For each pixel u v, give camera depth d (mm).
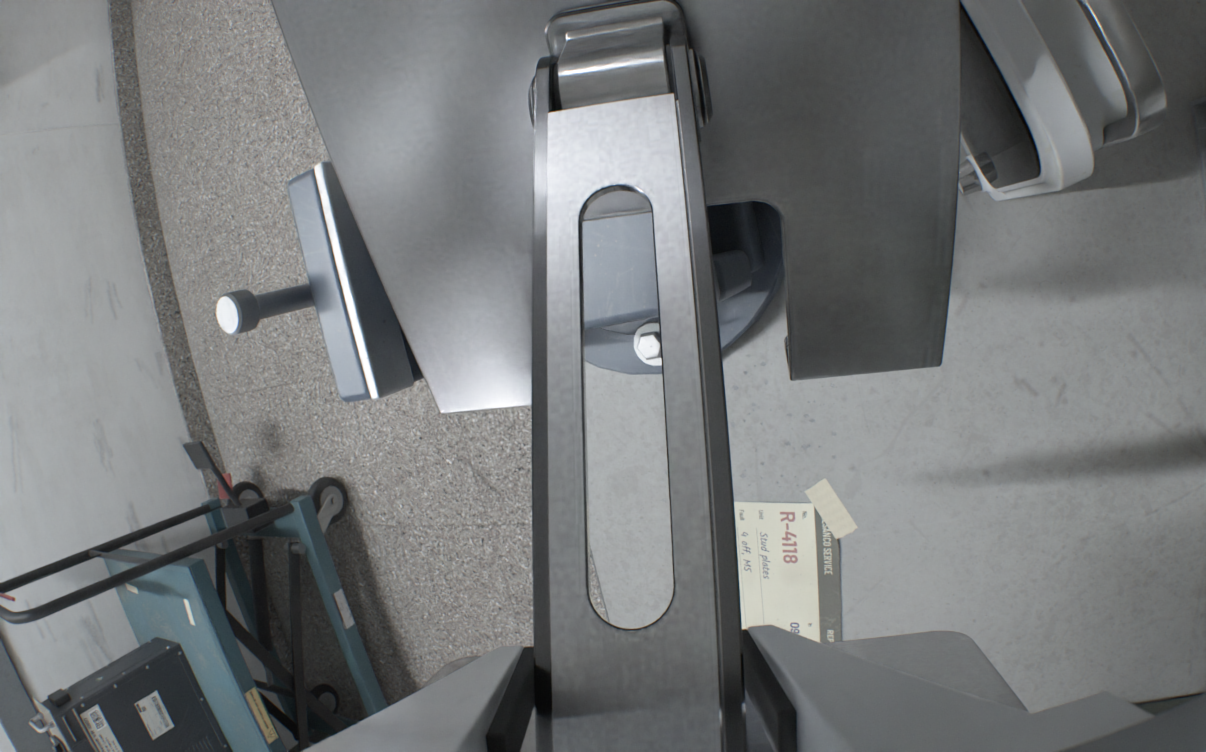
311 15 142
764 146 156
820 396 331
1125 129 155
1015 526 303
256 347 1881
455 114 157
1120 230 252
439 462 1674
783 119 151
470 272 185
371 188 171
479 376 208
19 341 1554
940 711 56
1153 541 272
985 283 285
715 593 92
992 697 136
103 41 1774
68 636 1564
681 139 117
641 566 400
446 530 1723
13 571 1456
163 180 1922
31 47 1547
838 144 154
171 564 1412
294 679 1635
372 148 163
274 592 2161
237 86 1685
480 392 212
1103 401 272
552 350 108
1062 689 307
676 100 120
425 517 1744
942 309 180
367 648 2008
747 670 91
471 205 172
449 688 81
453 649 1833
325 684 2126
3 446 1485
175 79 1801
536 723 94
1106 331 265
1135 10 221
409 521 1774
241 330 285
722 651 92
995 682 143
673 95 118
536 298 114
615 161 116
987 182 256
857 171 157
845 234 168
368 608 1950
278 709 1929
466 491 1660
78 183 1729
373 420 1738
